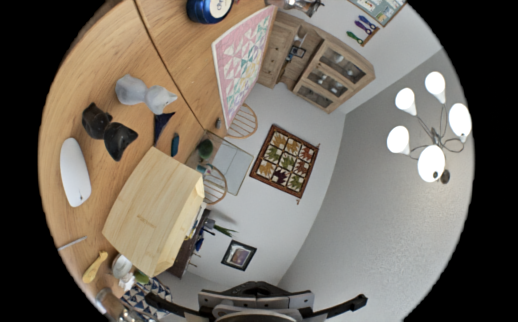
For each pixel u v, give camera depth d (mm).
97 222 123
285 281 1781
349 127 2265
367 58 1150
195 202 403
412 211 593
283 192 2167
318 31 1094
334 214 1755
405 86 900
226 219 2008
